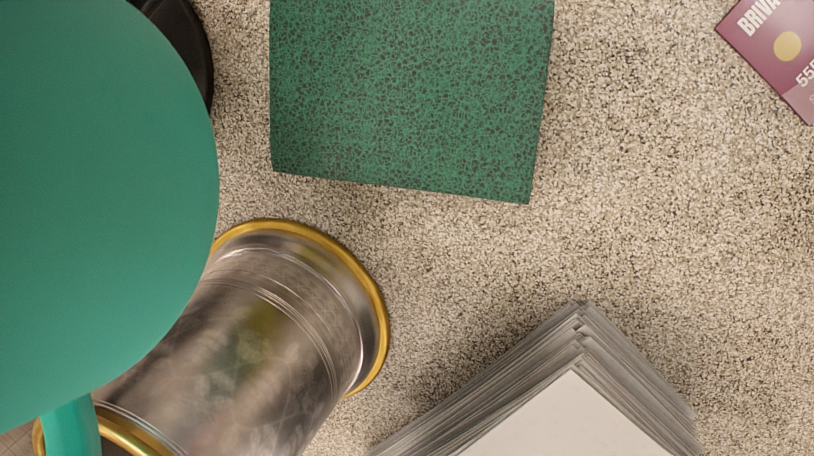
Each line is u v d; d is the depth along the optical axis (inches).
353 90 6.94
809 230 7.20
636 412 6.97
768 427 8.73
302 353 7.75
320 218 9.36
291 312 8.04
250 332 7.30
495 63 6.38
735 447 9.08
